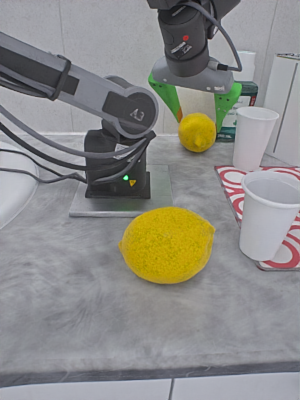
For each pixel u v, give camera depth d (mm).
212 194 450
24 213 392
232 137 616
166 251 253
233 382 314
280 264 325
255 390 328
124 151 323
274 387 326
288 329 260
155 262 258
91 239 353
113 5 515
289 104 512
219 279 307
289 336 254
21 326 253
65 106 609
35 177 452
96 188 420
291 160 541
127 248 274
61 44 544
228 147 608
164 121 639
